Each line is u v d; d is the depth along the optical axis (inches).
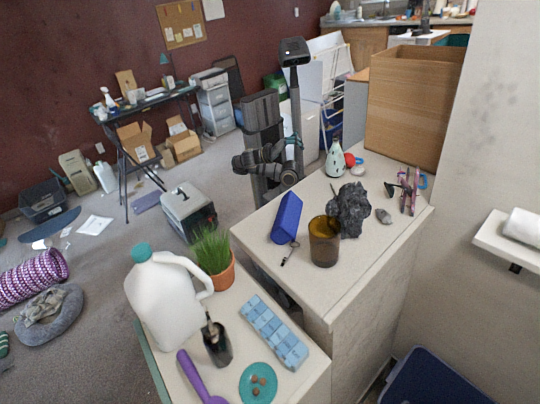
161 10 125.86
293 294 25.87
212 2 139.48
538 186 22.97
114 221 103.29
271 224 33.27
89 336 66.31
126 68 125.32
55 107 113.44
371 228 30.25
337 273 26.31
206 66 149.61
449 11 127.97
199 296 26.41
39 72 106.38
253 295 30.48
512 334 30.20
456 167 27.75
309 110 102.07
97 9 111.20
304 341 25.66
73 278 82.72
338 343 28.29
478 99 23.88
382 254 27.39
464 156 26.72
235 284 32.01
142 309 22.91
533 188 23.31
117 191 121.14
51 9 102.31
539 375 29.43
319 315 23.32
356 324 30.02
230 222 92.75
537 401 30.74
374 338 37.98
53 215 111.02
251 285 31.57
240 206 98.95
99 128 126.69
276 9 165.11
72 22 107.58
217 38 148.05
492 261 28.72
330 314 23.17
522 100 21.55
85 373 59.24
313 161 115.89
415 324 42.19
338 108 132.89
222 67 154.09
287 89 176.02
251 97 52.74
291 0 169.68
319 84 102.71
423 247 35.08
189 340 27.39
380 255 27.25
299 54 46.73
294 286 25.90
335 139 36.39
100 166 118.20
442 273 34.38
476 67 23.06
